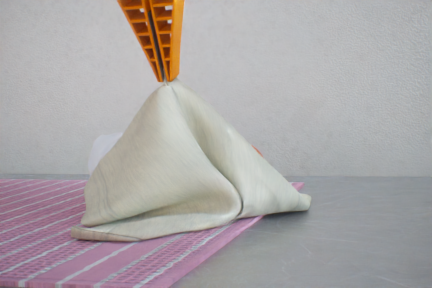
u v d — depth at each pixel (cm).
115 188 61.1
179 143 60.5
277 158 92.0
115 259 49.9
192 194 60.2
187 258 49.6
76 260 49.9
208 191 60.0
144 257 50.2
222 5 92.3
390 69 87.7
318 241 55.1
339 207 68.5
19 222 63.8
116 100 96.9
